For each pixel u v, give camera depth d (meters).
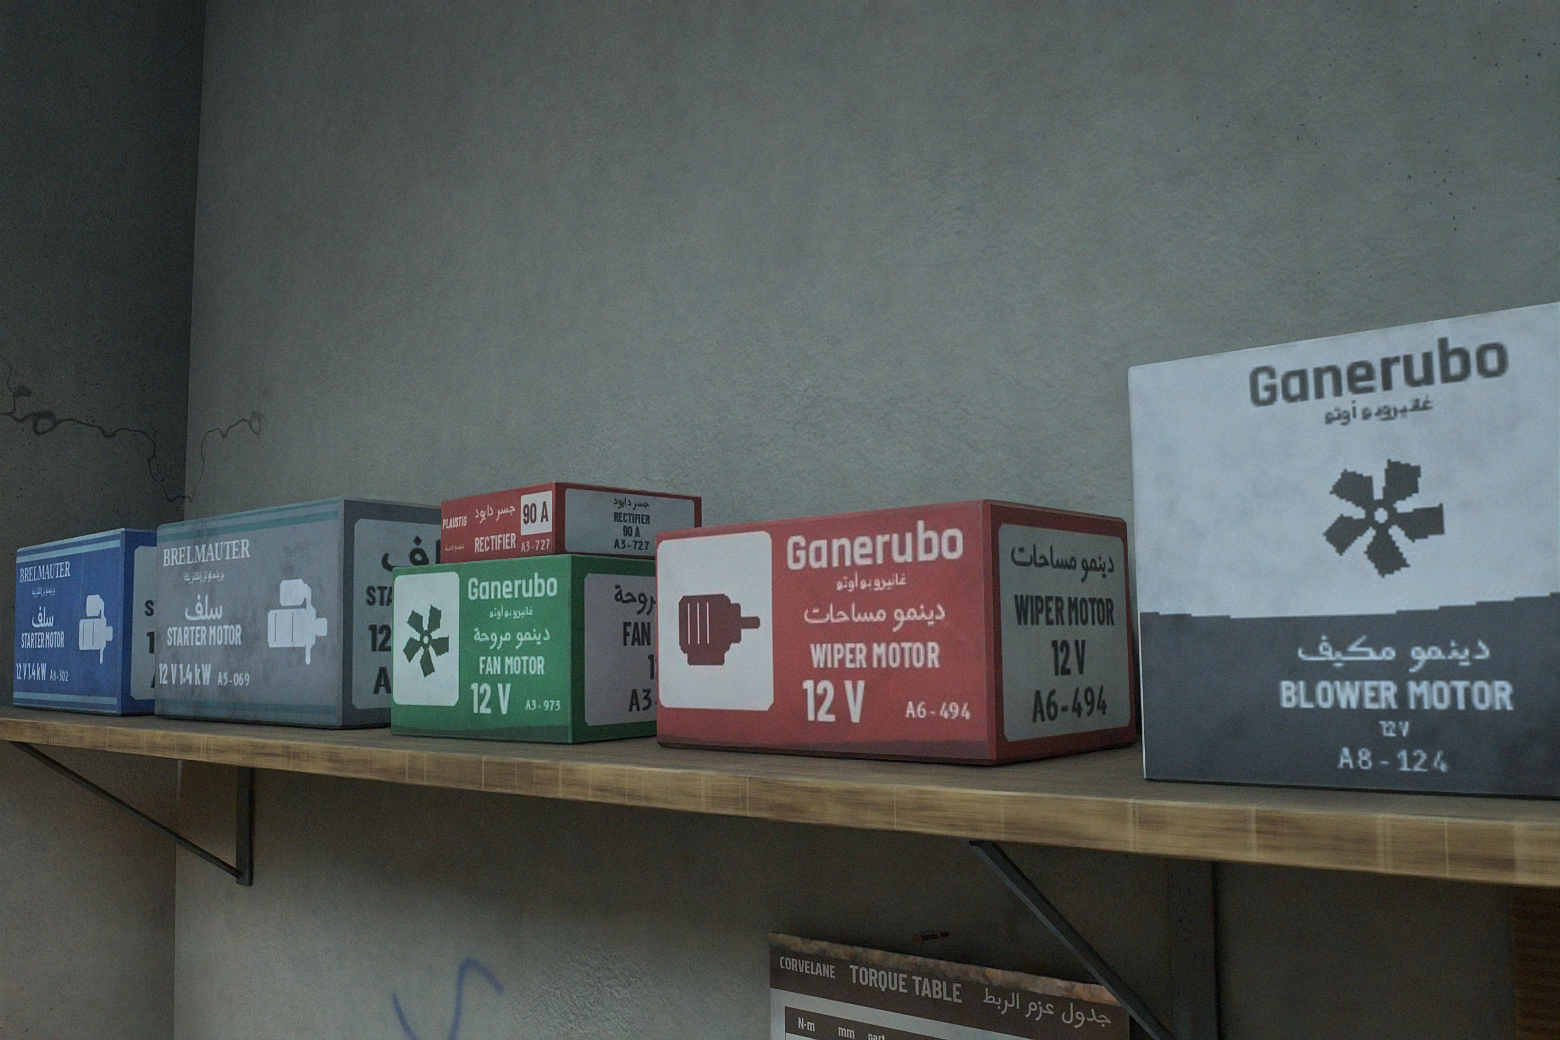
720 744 0.603
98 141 1.308
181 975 1.299
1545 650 0.371
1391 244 0.607
